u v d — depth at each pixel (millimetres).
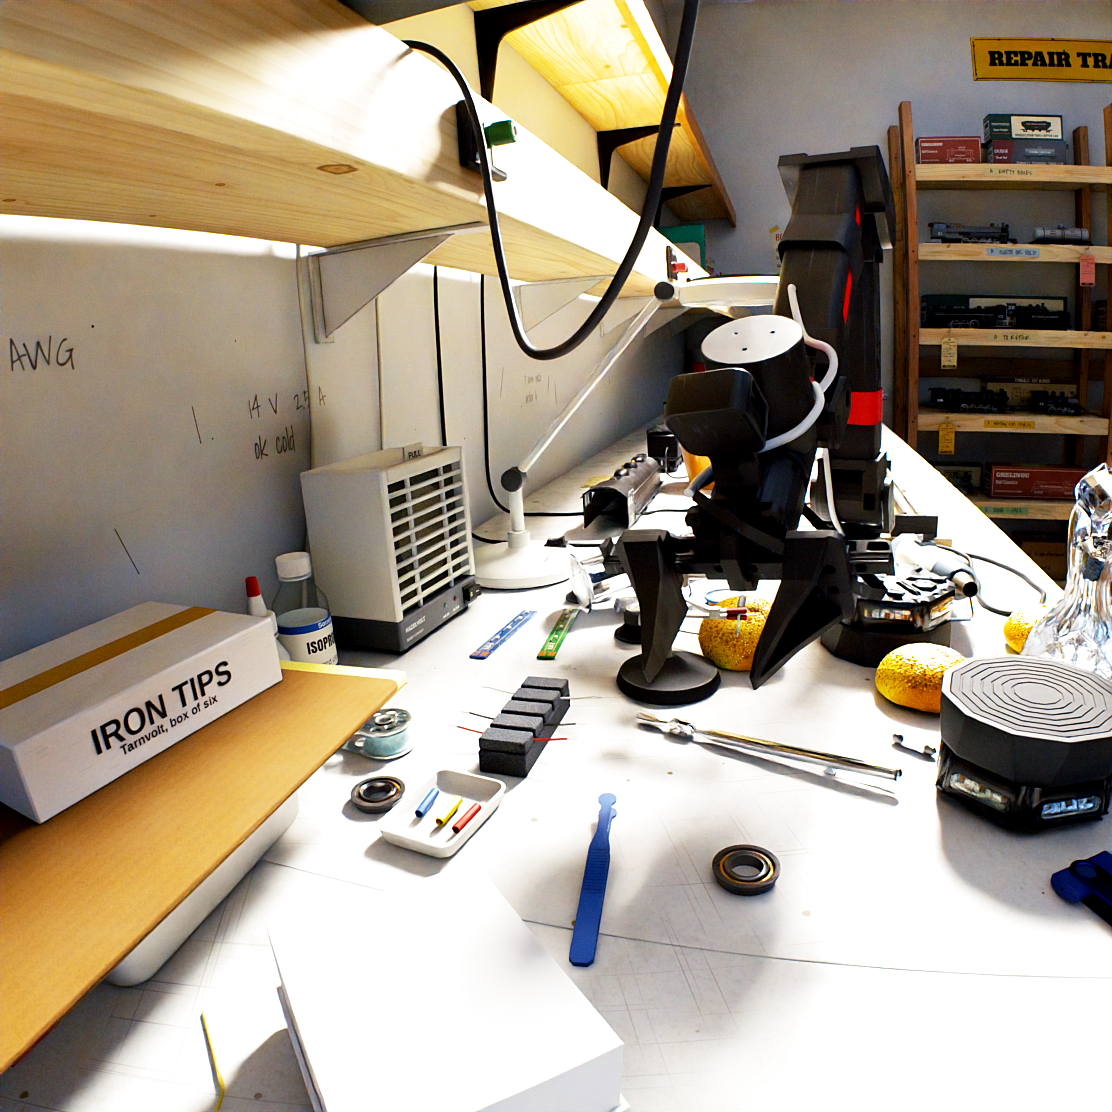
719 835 385
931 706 474
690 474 1307
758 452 427
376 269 696
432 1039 210
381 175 280
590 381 801
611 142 1778
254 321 638
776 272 3155
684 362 3311
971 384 3006
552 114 1427
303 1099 239
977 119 2665
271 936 254
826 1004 266
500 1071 198
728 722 504
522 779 455
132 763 334
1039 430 2587
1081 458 2842
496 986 232
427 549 688
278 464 684
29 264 415
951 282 2912
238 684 399
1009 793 344
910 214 2525
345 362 782
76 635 411
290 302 685
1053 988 249
